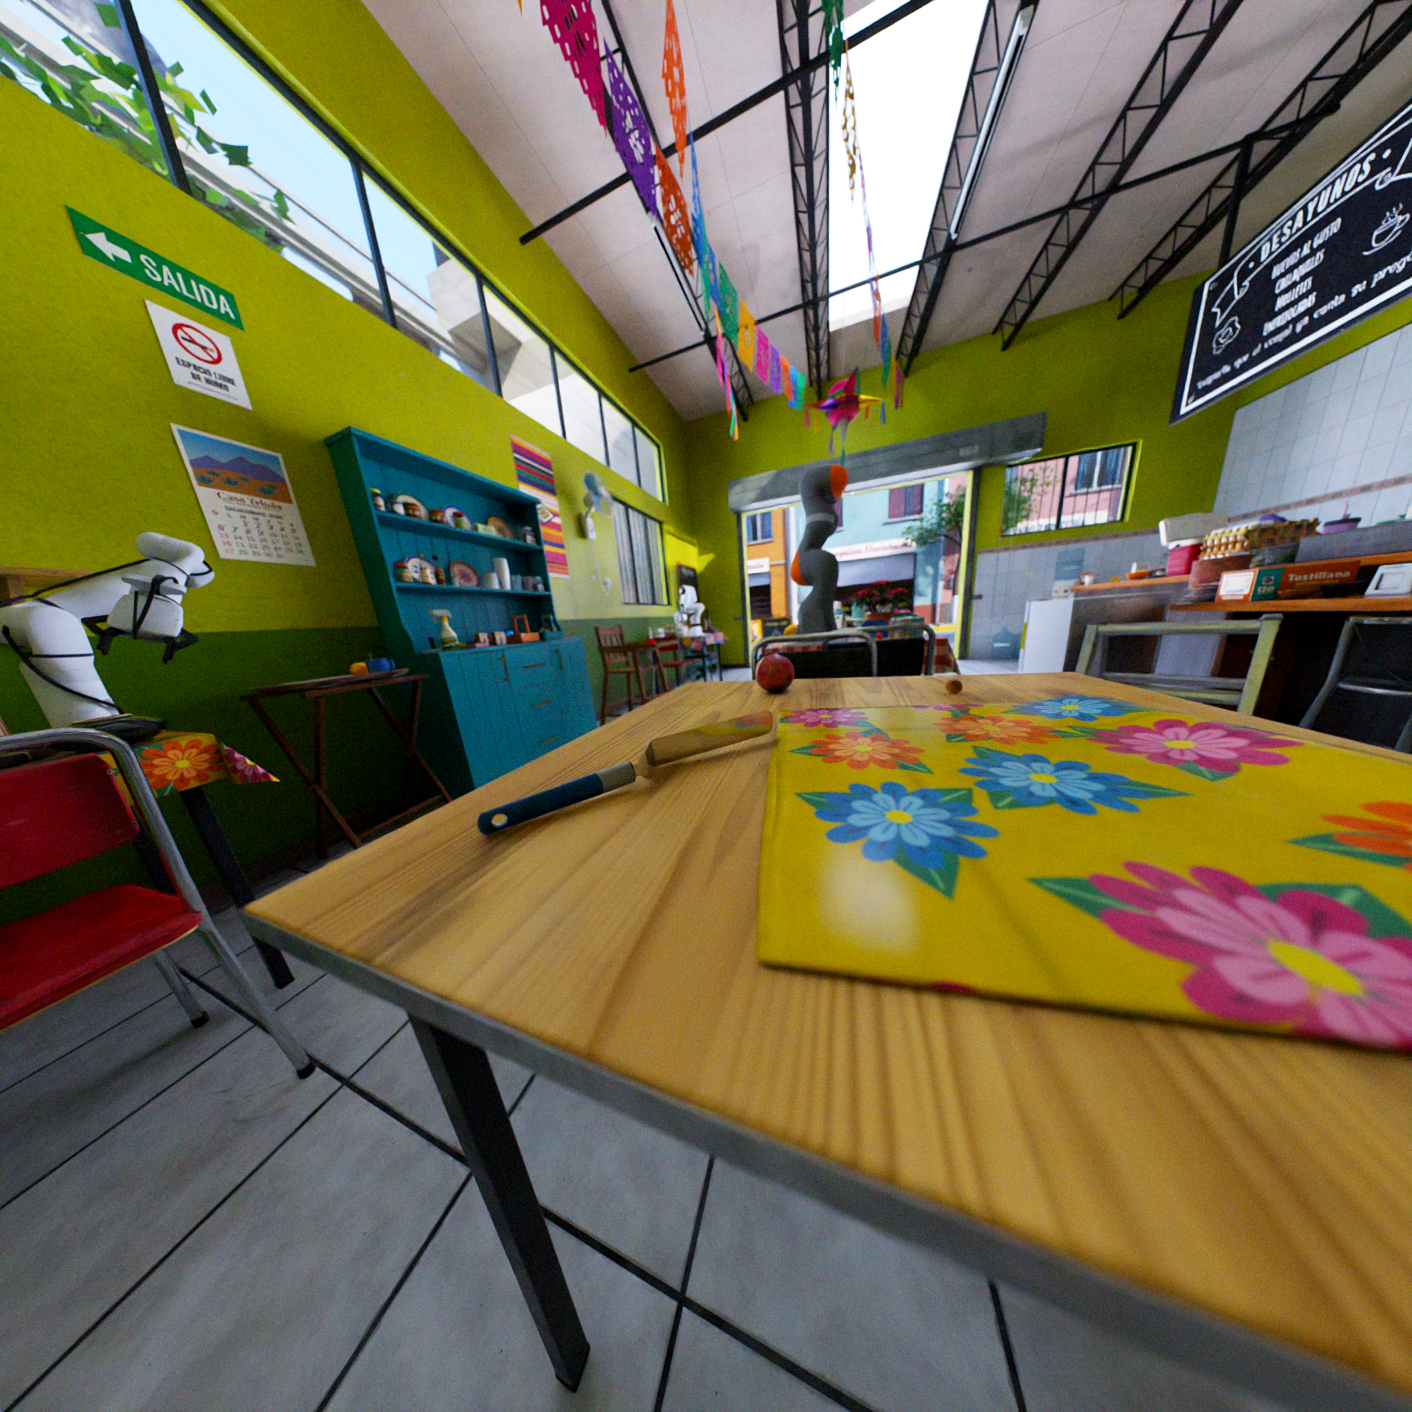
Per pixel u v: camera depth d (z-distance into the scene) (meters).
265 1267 0.520
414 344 2.050
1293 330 2.200
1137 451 4.356
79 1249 0.549
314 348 1.643
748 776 0.345
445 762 2.014
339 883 0.235
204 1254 0.536
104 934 0.610
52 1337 0.474
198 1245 0.545
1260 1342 0.067
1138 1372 0.396
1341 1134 0.091
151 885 1.245
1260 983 0.125
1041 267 3.628
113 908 0.679
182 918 0.644
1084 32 2.088
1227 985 0.125
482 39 1.938
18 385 1.026
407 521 1.880
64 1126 0.706
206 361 1.348
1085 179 2.835
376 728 1.897
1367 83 2.391
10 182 1.008
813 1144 0.100
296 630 1.601
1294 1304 0.070
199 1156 0.648
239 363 1.429
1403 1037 0.107
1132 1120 0.098
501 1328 0.459
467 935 0.184
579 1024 0.137
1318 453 3.293
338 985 0.975
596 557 3.721
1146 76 2.270
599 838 0.263
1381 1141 0.089
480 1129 0.301
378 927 0.194
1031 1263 0.081
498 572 2.443
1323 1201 0.082
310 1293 0.496
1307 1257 0.075
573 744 0.495
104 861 1.161
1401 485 2.803
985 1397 0.392
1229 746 0.285
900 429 5.058
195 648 1.336
